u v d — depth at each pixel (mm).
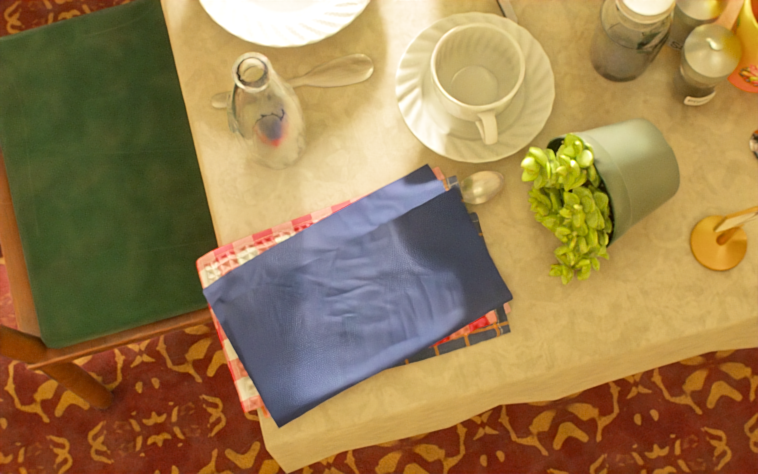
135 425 1822
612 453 1786
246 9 1157
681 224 1099
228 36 1162
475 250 1088
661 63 1139
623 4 1009
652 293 1085
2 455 1819
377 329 1074
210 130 1139
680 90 1114
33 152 1433
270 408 1056
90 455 1814
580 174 1004
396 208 1100
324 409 1069
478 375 1072
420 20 1159
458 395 1071
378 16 1162
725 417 1793
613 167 1010
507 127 1119
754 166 1111
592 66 1141
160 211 1409
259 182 1124
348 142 1131
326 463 1798
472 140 1114
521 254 1098
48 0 2003
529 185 1114
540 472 1783
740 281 1084
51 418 1830
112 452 1814
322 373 1064
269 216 1116
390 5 1164
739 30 1053
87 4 1999
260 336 1076
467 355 1077
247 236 1112
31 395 1840
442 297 1079
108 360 1849
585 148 1013
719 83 1132
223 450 1808
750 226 1097
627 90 1133
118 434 1820
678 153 1116
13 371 1850
